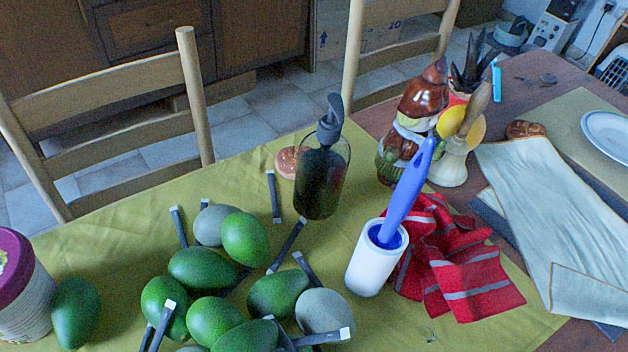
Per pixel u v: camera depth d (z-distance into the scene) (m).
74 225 0.532
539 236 0.507
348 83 0.848
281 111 1.909
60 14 1.252
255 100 1.967
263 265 0.469
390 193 0.560
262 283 0.412
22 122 0.583
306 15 1.779
